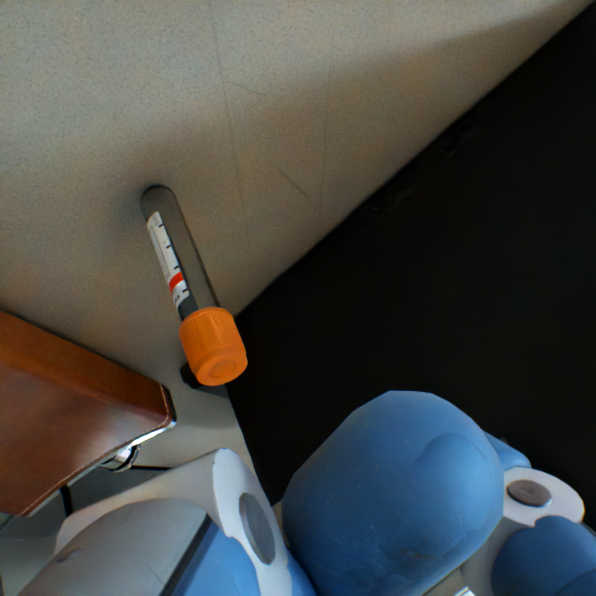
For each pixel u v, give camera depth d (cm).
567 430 23.1
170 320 32.4
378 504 7.8
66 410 30.1
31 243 26.3
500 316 25.7
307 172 28.6
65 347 29.1
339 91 26.1
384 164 29.8
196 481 7.1
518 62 28.2
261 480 30.1
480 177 27.8
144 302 30.9
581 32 27.0
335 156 28.5
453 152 28.9
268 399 31.1
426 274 28.0
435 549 7.8
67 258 27.4
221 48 23.1
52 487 34.9
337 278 30.7
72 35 21.0
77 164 24.4
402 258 28.9
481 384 25.3
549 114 26.8
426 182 29.3
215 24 22.4
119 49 21.9
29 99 22.0
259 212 29.3
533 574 10.1
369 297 29.4
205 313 22.1
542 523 10.7
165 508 6.5
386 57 25.7
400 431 8.0
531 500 11.2
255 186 28.1
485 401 25.1
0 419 29.3
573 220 25.0
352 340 29.3
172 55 22.6
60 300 29.0
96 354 30.8
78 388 28.9
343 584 8.3
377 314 28.9
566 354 23.8
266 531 7.6
